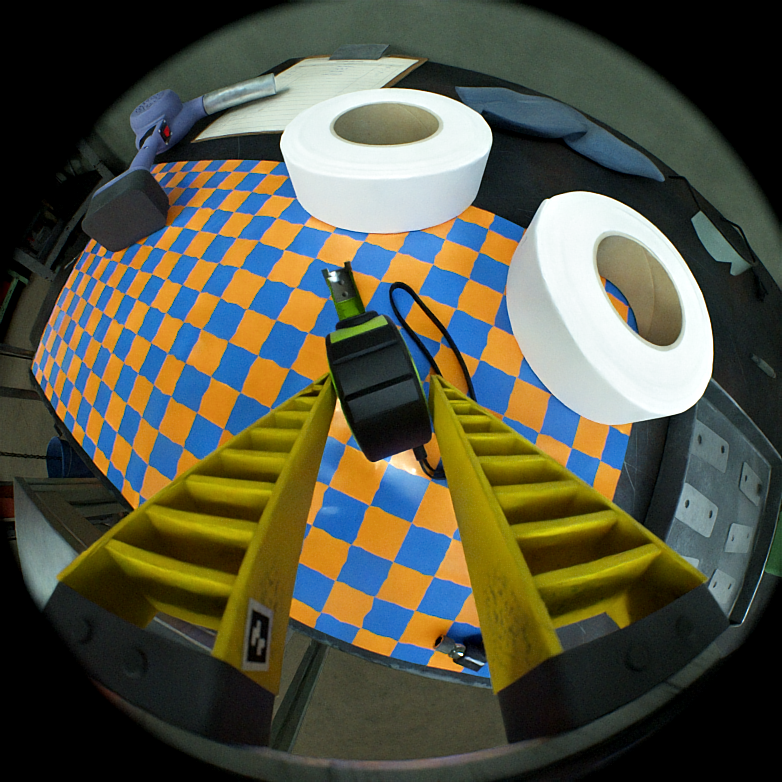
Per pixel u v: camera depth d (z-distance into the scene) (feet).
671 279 0.456
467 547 0.229
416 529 0.541
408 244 0.636
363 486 0.551
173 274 0.622
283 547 0.183
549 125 0.635
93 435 0.547
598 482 0.557
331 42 0.892
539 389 0.588
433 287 0.618
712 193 0.816
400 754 2.432
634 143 0.817
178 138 0.668
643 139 0.860
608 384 0.414
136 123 0.471
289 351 0.589
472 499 0.227
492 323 0.608
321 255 0.629
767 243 0.710
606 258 0.558
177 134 0.643
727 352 0.631
